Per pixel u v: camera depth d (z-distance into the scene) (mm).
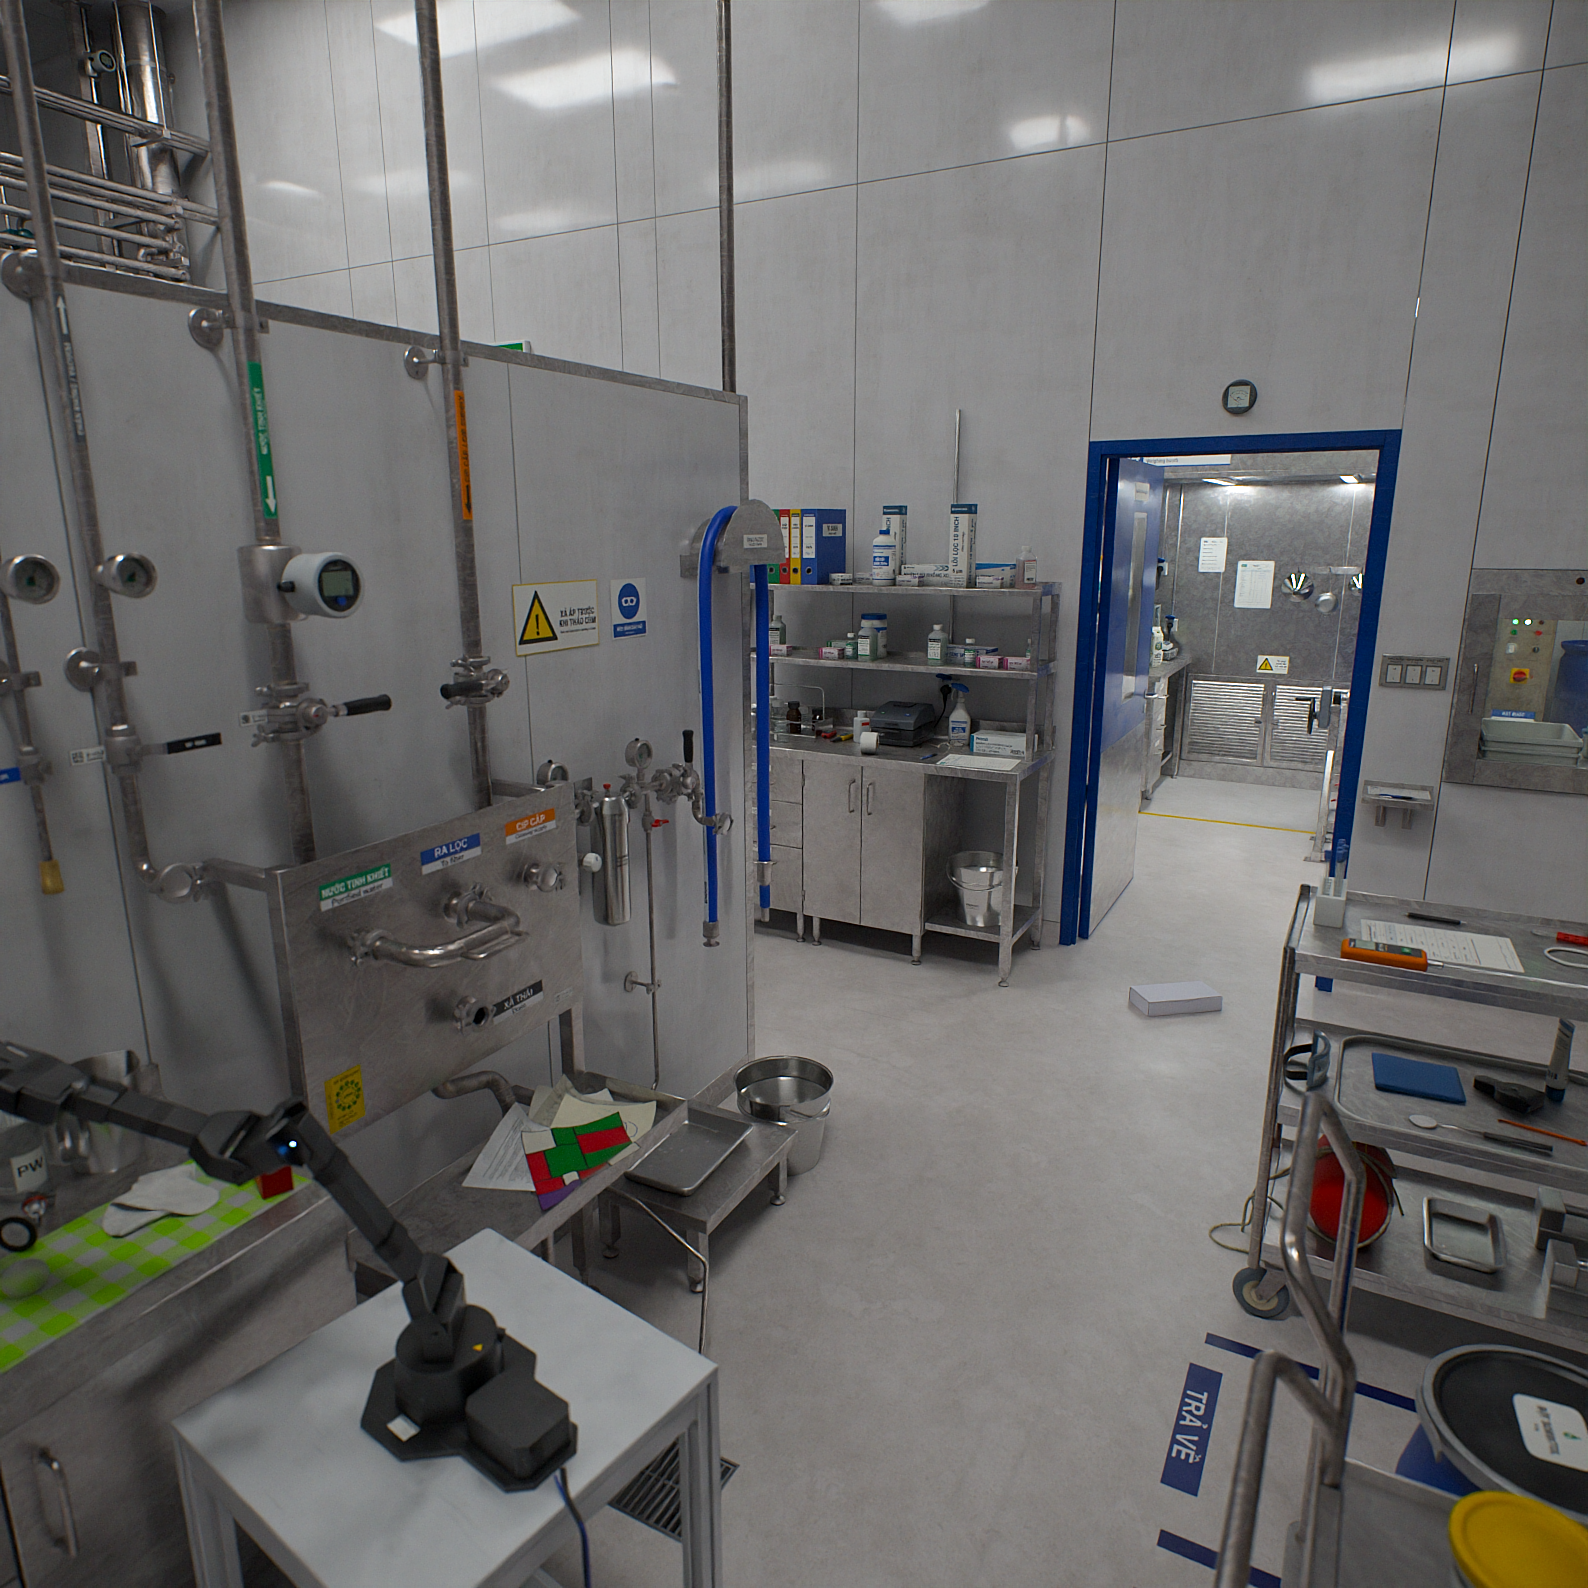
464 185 5552
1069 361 4328
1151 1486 2120
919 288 4552
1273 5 3762
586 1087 2505
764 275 4872
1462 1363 1473
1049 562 4533
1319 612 7420
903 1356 2454
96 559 1568
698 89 4837
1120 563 4643
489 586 2371
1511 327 3635
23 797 1594
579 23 5049
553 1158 2227
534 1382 1325
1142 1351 2466
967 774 4267
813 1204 3006
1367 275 3796
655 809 3023
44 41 6582
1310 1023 2808
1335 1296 1666
